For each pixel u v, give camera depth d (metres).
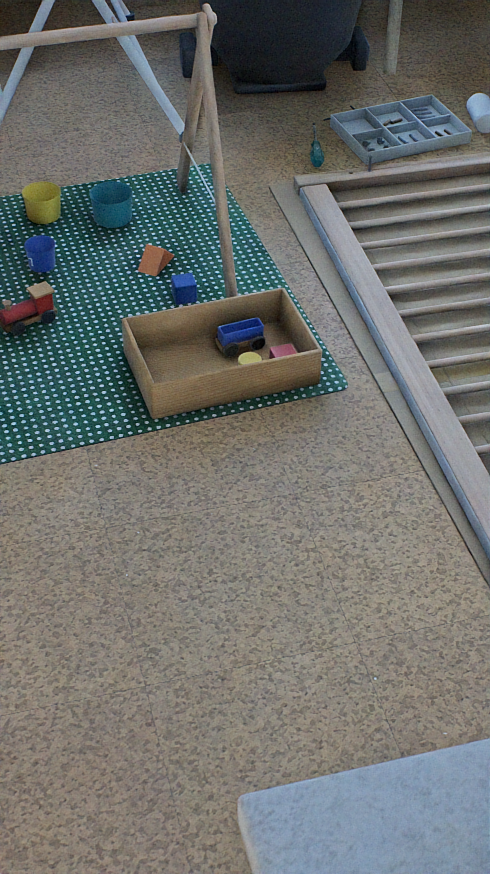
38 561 1.833
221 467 1.984
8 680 1.677
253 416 2.074
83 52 3.036
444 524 1.901
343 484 1.960
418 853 0.574
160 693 1.665
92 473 1.970
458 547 1.866
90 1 3.251
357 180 2.571
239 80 2.878
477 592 1.803
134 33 2.072
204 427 2.052
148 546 1.858
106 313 2.264
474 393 2.116
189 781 1.568
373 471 1.983
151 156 2.682
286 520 1.901
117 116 2.808
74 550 1.850
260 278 2.351
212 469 1.980
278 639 1.735
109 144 2.717
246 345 2.178
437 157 2.699
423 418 2.036
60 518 1.897
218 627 1.748
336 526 1.894
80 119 2.795
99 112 2.820
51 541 1.862
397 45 2.904
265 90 2.886
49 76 2.943
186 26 2.090
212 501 1.928
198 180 2.603
